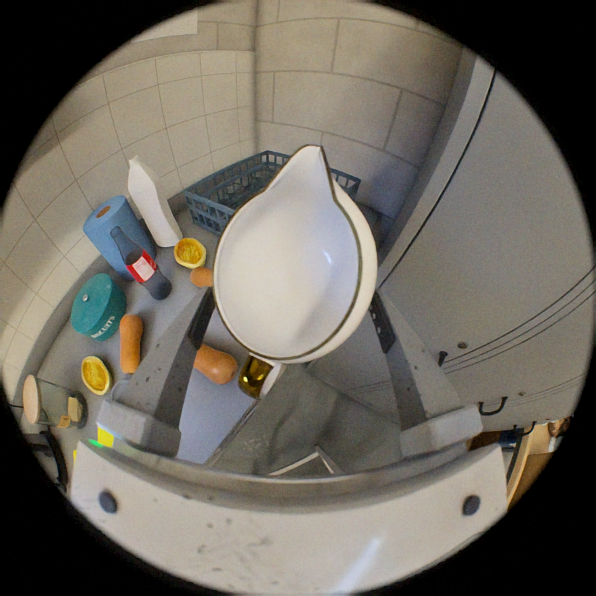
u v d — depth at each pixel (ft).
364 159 1.736
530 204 0.272
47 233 0.666
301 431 3.292
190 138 1.464
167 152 1.364
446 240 0.628
